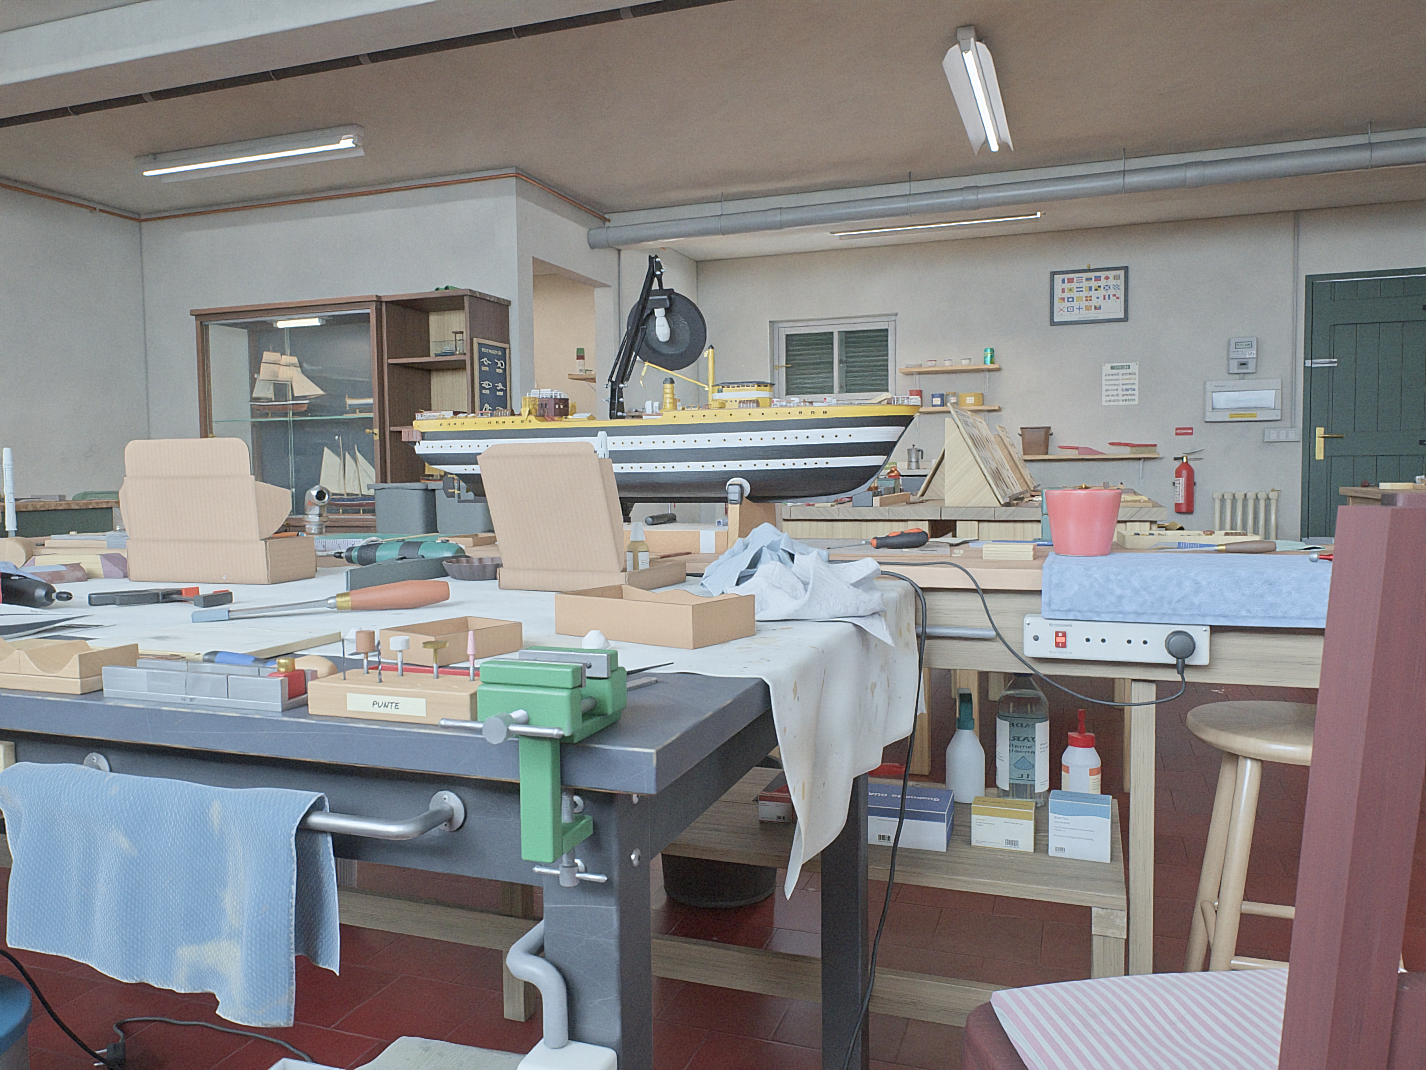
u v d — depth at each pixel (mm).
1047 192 4987
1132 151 4953
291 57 3286
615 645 942
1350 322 6093
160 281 5881
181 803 715
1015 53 3757
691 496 1787
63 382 5470
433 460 1927
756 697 773
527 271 5198
